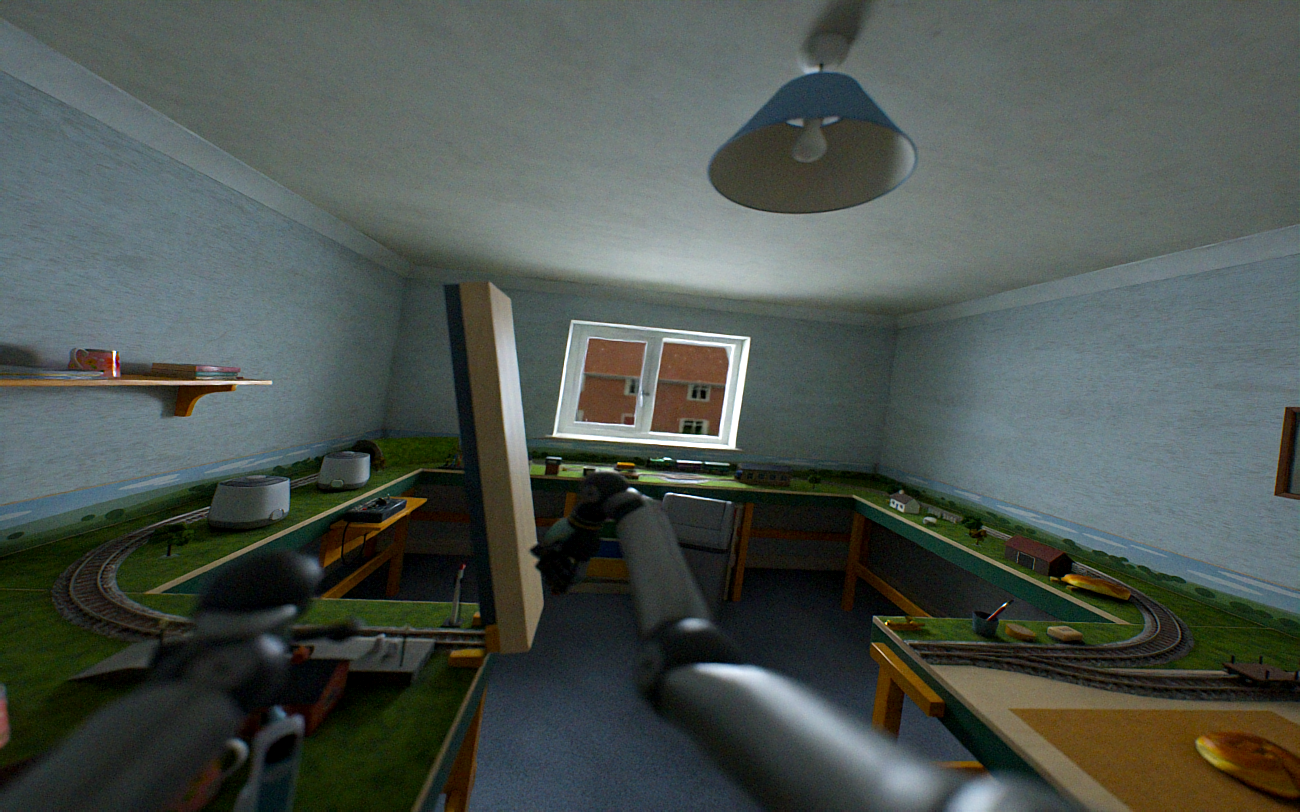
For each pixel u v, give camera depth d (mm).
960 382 2510
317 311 2037
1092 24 685
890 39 746
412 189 1553
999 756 747
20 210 1007
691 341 3173
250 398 1731
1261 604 1261
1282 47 697
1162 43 709
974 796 186
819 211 930
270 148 1334
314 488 1792
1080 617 1313
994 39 728
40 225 1044
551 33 795
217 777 530
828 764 232
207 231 1455
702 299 2939
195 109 1151
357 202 1727
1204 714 836
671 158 1194
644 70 869
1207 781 676
